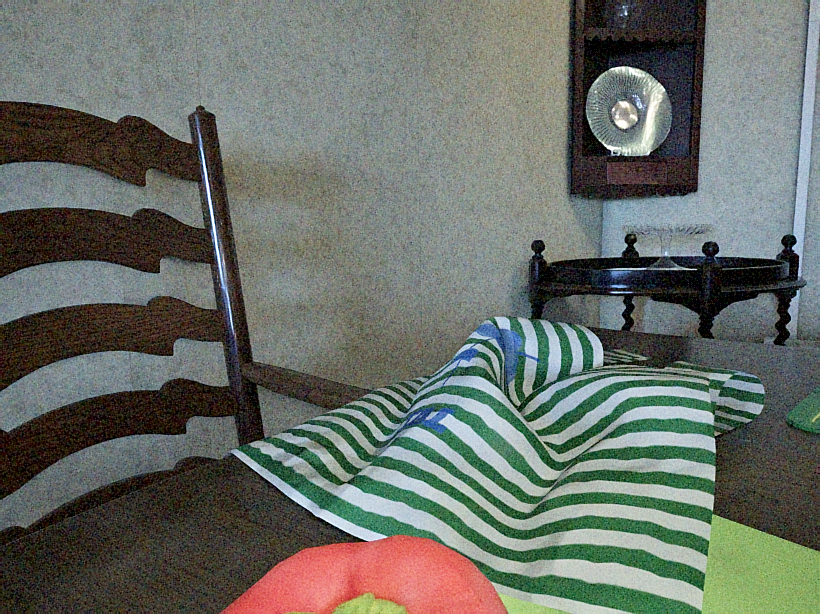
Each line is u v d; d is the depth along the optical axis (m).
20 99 0.730
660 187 1.948
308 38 1.066
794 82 1.783
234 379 0.819
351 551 0.153
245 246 0.999
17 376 0.621
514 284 1.710
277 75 1.021
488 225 1.578
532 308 1.674
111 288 0.834
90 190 0.802
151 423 0.739
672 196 2.025
